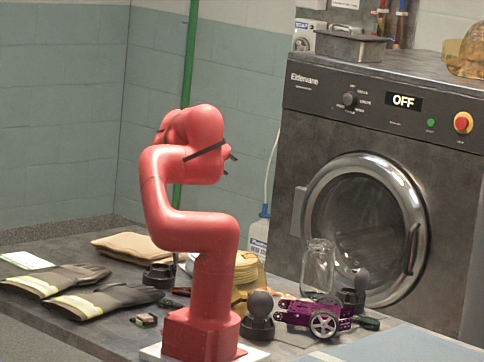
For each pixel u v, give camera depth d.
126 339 2.475
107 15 6.235
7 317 5.096
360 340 2.604
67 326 2.513
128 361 2.376
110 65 6.327
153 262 2.970
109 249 3.014
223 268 2.329
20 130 5.984
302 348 2.528
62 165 6.237
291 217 4.450
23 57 5.897
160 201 2.325
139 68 6.336
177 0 6.105
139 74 6.340
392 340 2.628
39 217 6.201
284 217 4.472
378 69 4.126
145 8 6.266
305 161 4.380
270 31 5.718
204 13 5.989
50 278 2.740
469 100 3.896
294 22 5.490
